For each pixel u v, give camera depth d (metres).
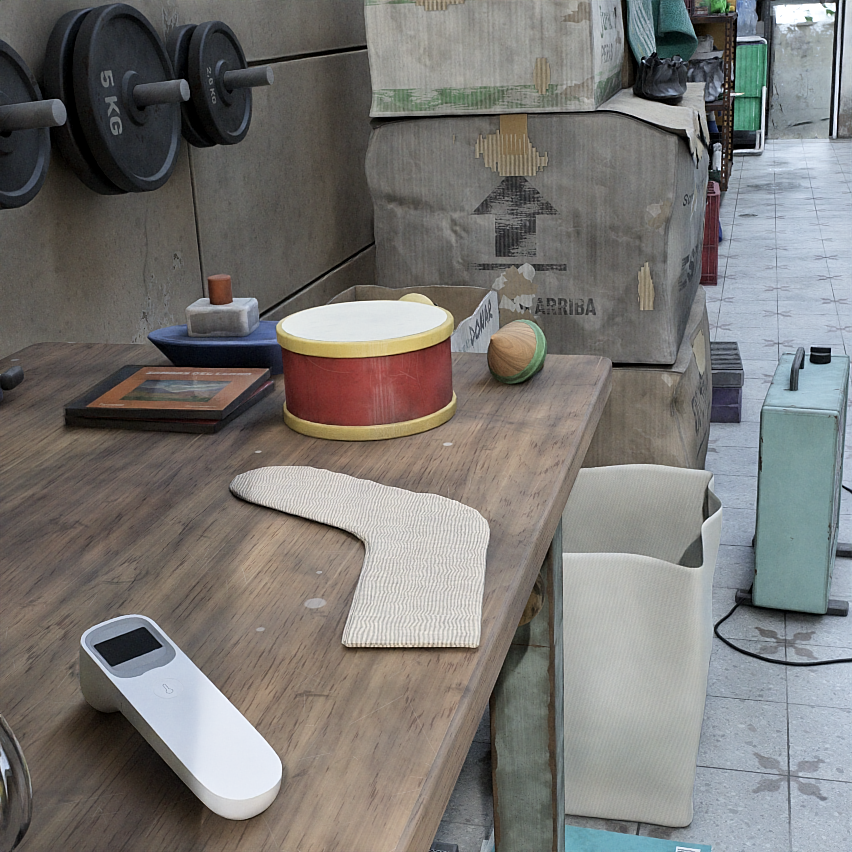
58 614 0.715
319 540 0.797
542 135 2.125
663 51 2.794
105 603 0.726
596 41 2.064
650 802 1.698
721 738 1.896
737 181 7.392
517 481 0.879
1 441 1.018
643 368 2.211
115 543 0.808
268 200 2.094
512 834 1.239
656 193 2.110
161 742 0.533
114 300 1.605
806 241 5.556
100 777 0.559
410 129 2.186
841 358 2.392
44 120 1.184
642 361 2.206
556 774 1.209
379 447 0.961
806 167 7.824
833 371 2.314
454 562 0.743
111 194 1.486
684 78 2.448
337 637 0.673
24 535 0.828
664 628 1.610
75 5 1.487
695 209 2.265
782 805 1.734
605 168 2.115
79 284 1.521
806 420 2.107
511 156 2.149
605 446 2.263
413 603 0.695
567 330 2.222
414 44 2.122
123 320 1.630
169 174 1.526
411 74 2.139
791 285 4.751
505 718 1.195
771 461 2.152
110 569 0.770
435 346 0.984
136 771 0.562
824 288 4.679
